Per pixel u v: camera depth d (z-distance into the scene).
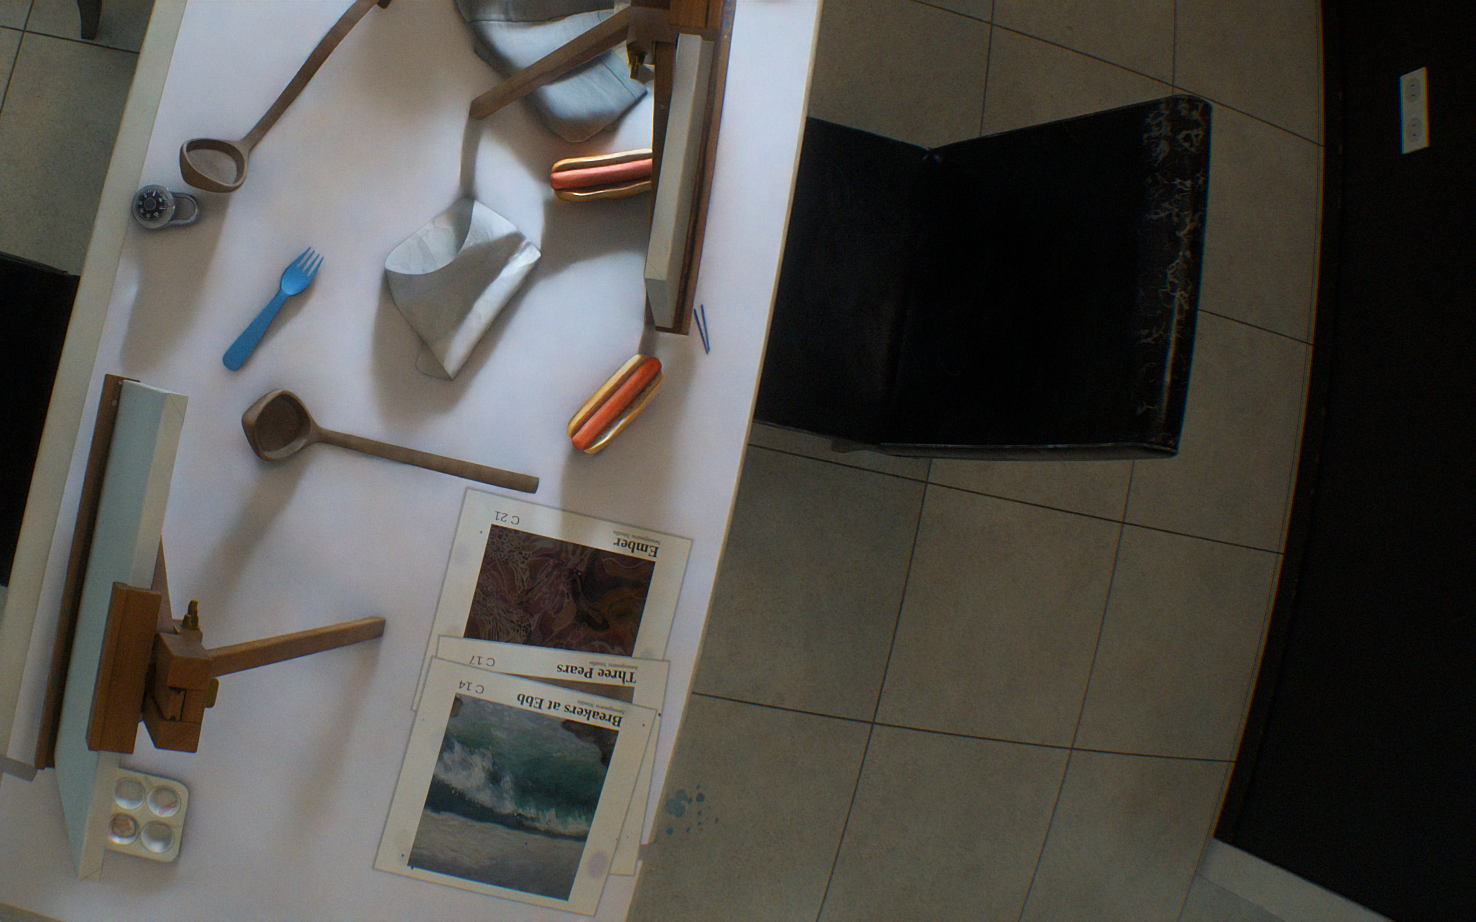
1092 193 1.211
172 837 1.203
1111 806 1.915
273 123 1.296
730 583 1.972
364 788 1.221
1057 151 1.291
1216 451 1.993
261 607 1.242
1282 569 1.954
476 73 1.308
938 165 1.541
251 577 1.246
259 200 1.292
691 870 1.914
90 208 2.046
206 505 1.254
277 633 1.239
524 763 1.222
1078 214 1.228
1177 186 1.079
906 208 1.557
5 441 1.471
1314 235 2.042
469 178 1.295
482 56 1.303
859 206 1.557
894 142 1.572
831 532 1.981
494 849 1.211
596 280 1.282
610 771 1.221
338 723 1.228
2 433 1.460
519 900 1.205
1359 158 1.936
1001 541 1.977
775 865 1.914
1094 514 1.981
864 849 1.915
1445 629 1.424
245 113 1.302
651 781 1.221
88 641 1.054
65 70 2.074
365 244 1.286
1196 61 2.082
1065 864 1.904
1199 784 1.916
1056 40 2.084
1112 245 1.160
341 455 1.261
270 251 1.285
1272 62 2.084
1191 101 1.085
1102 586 1.966
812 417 1.526
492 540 1.250
